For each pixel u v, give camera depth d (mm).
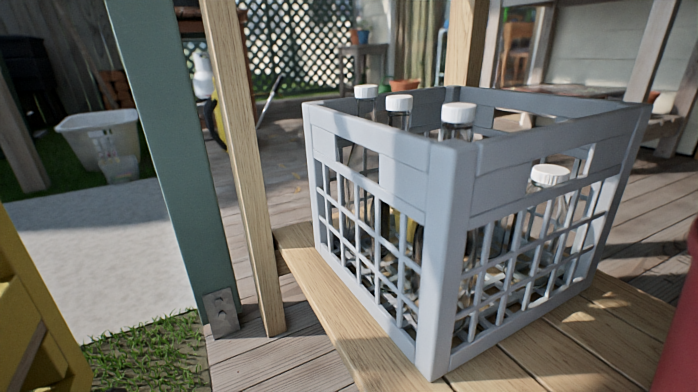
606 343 418
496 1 1863
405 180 328
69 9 3034
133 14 482
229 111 533
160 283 945
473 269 339
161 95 534
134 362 707
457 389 371
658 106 1762
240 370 676
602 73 1957
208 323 732
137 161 2003
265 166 1864
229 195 1506
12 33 2927
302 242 666
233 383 650
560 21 2099
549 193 353
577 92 1725
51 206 1477
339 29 4209
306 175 1706
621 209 1230
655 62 1314
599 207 449
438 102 644
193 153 588
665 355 282
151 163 2014
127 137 1891
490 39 1951
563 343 420
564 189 365
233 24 491
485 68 2026
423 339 365
